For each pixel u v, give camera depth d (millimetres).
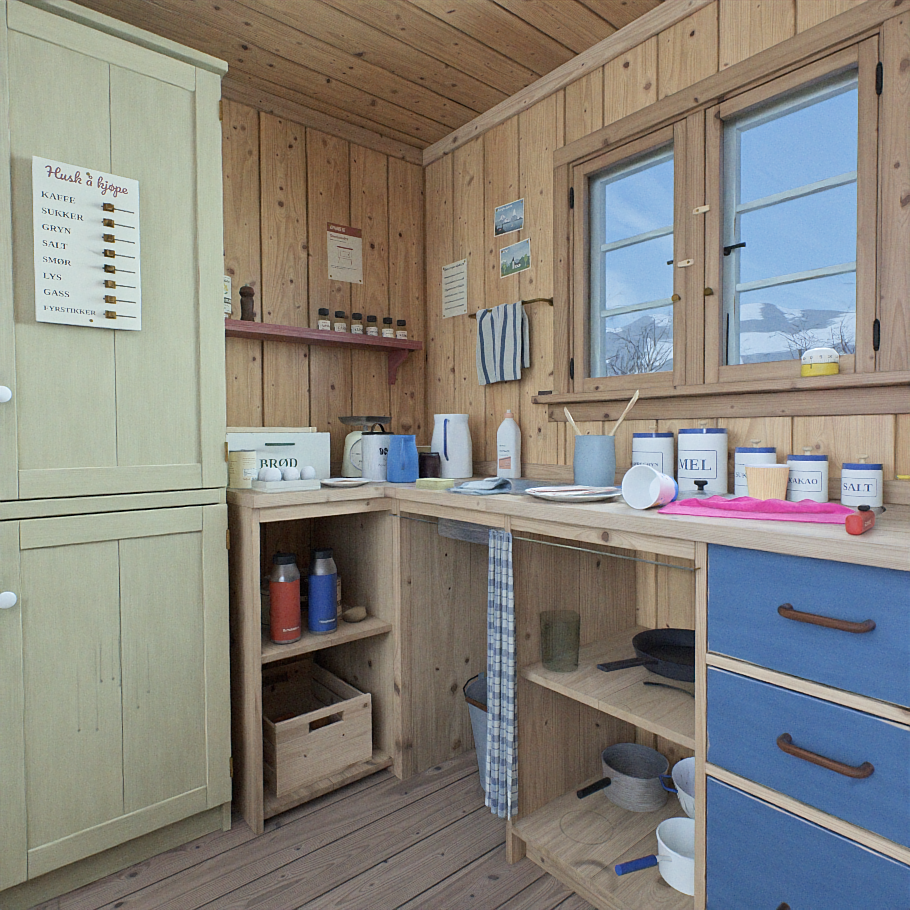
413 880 1387
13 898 1292
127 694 1397
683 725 1152
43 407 1285
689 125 1606
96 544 1352
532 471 2050
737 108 1510
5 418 1237
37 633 1284
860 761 869
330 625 1719
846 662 880
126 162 1379
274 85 2017
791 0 1406
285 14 1676
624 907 1189
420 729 1827
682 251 1631
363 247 2328
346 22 1710
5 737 1245
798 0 1400
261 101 2041
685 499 1230
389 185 2401
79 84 1318
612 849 1342
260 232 2074
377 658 1877
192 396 1479
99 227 1326
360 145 2305
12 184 1245
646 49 1700
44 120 1278
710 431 1449
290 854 1475
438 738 1872
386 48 1827
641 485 1273
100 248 1328
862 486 1213
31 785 1281
